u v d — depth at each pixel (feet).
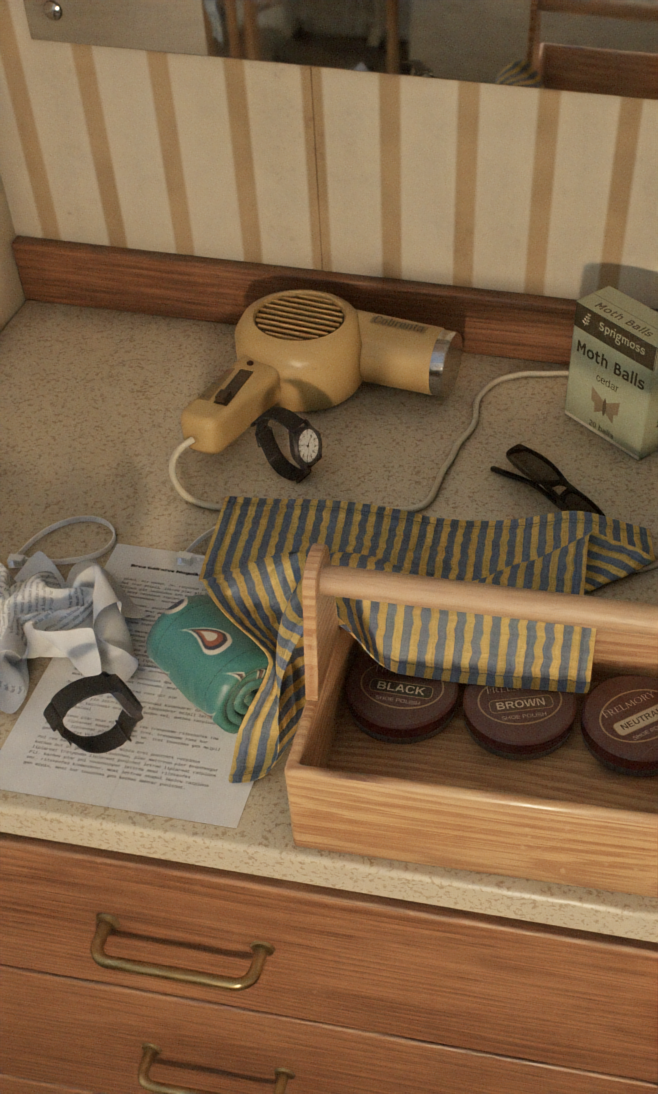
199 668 2.533
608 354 3.217
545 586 2.900
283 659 2.456
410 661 2.612
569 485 3.134
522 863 2.341
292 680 2.595
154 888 2.578
